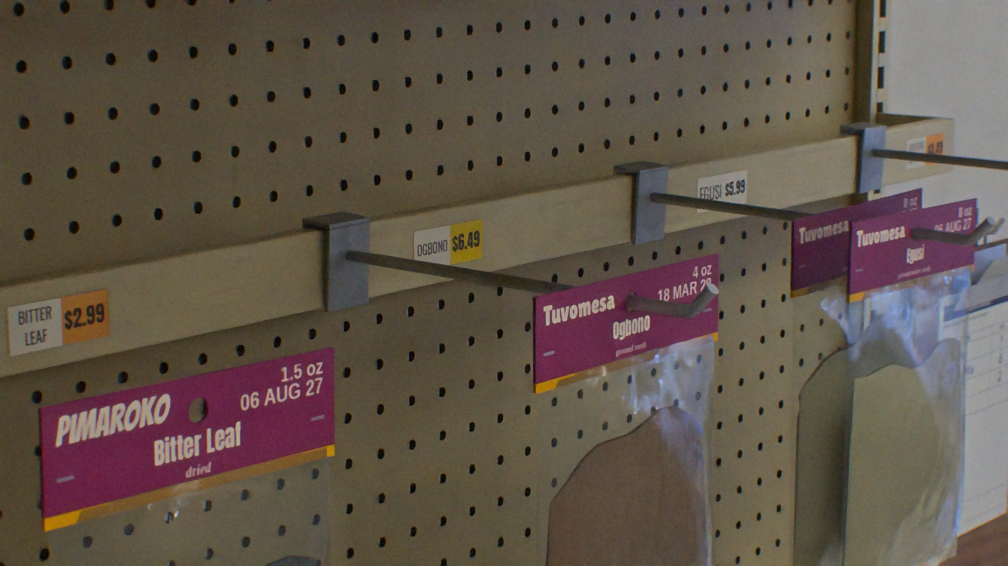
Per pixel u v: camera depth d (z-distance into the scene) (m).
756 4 1.375
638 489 0.888
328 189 1.089
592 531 0.870
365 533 1.143
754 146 1.394
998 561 1.861
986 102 1.767
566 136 1.237
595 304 0.867
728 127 1.367
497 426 1.220
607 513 0.877
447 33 1.145
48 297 0.864
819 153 1.316
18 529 0.960
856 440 1.046
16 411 0.951
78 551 0.989
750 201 1.262
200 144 1.017
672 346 0.914
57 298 0.867
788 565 1.494
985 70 1.759
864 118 1.484
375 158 1.113
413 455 1.166
